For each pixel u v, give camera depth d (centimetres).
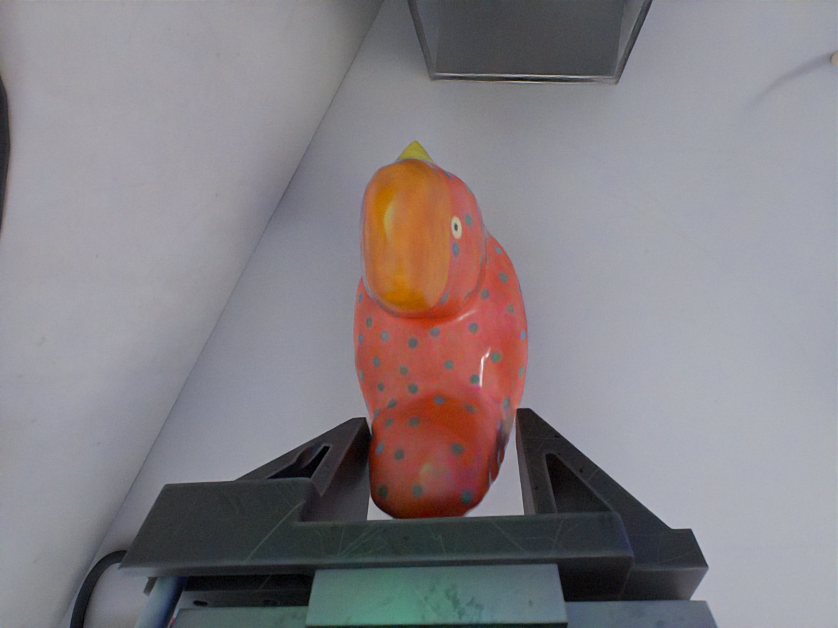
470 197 11.6
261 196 18.1
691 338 15.9
